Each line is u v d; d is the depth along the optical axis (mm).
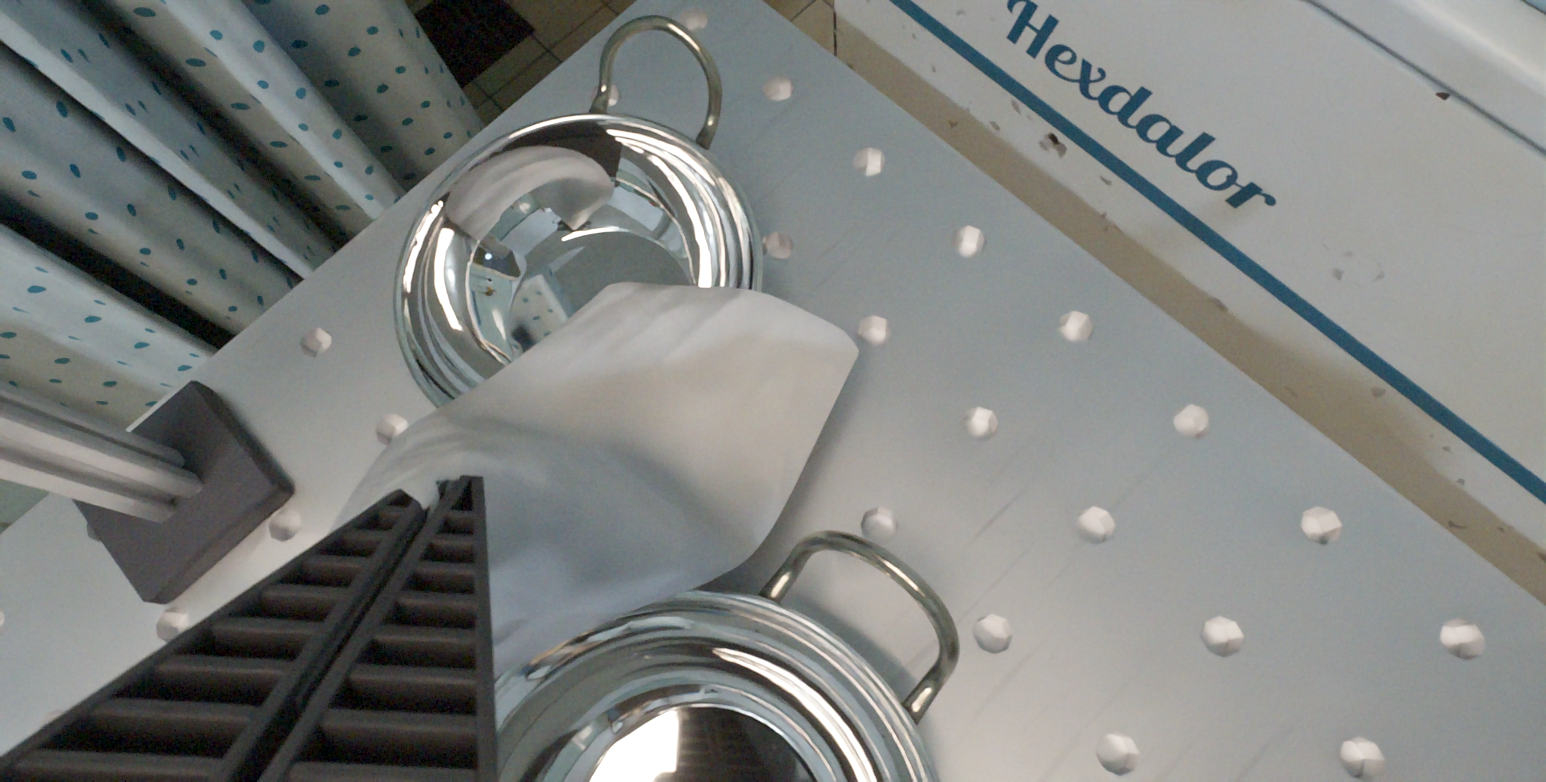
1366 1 276
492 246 363
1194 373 333
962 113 492
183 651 120
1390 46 280
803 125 381
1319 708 296
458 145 652
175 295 537
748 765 305
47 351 516
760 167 376
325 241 648
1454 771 286
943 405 338
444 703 119
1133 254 462
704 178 344
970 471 330
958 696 307
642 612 289
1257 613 306
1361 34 289
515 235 367
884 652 313
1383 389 392
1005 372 340
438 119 621
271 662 118
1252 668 301
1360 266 354
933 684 266
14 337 497
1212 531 315
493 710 112
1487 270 312
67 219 454
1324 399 427
